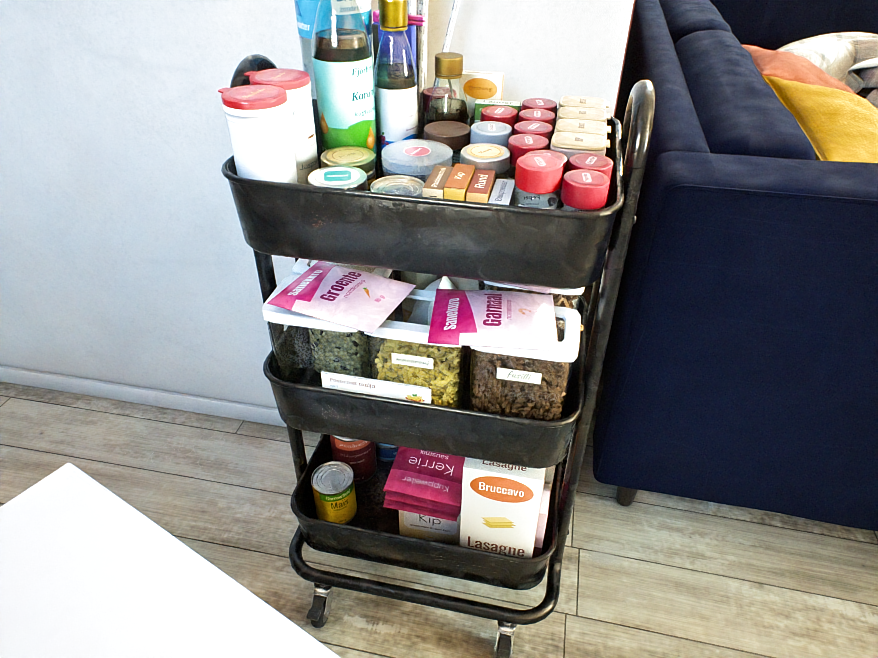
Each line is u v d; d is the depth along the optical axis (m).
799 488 1.024
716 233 0.806
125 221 1.156
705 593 1.084
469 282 0.878
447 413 0.752
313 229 0.642
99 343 1.365
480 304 0.704
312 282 0.742
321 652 0.447
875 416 0.912
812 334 0.858
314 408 0.798
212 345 1.298
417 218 0.608
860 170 0.802
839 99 1.068
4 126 1.091
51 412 1.418
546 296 0.743
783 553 1.150
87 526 0.529
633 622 1.041
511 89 0.880
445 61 0.718
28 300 1.332
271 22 0.895
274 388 0.801
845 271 0.800
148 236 1.166
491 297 0.721
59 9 0.950
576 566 1.121
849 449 0.956
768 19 2.110
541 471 0.817
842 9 2.058
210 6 0.900
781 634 1.030
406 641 1.011
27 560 0.504
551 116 0.723
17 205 1.187
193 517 1.196
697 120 0.992
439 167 0.636
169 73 0.971
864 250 0.781
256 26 0.903
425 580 1.096
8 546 0.514
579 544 1.157
